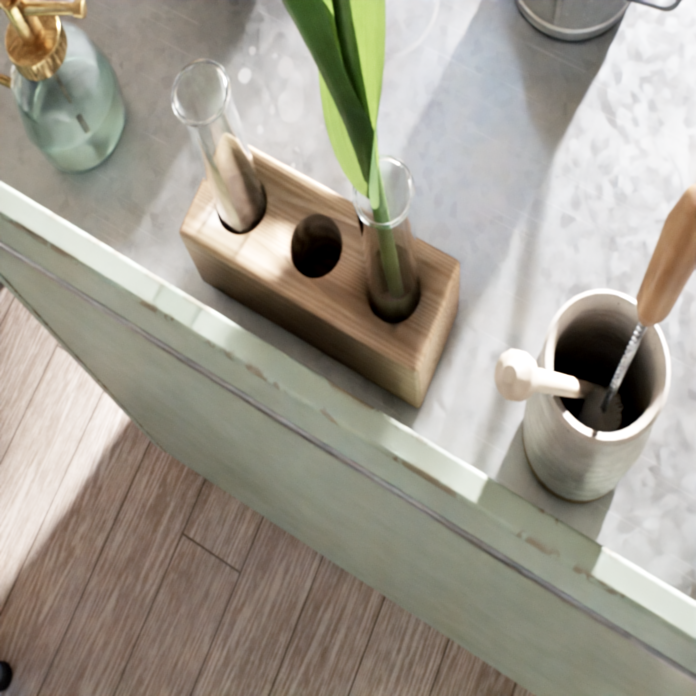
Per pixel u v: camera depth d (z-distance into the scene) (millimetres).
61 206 649
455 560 689
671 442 564
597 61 637
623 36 640
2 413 1459
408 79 648
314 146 642
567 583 520
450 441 577
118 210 644
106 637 1350
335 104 360
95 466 1420
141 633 1347
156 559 1373
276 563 1354
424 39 655
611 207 608
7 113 674
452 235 614
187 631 1341
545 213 611
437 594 898
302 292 546
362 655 1307
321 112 648
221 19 677
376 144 381
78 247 566
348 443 544
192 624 1343
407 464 510
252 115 653
